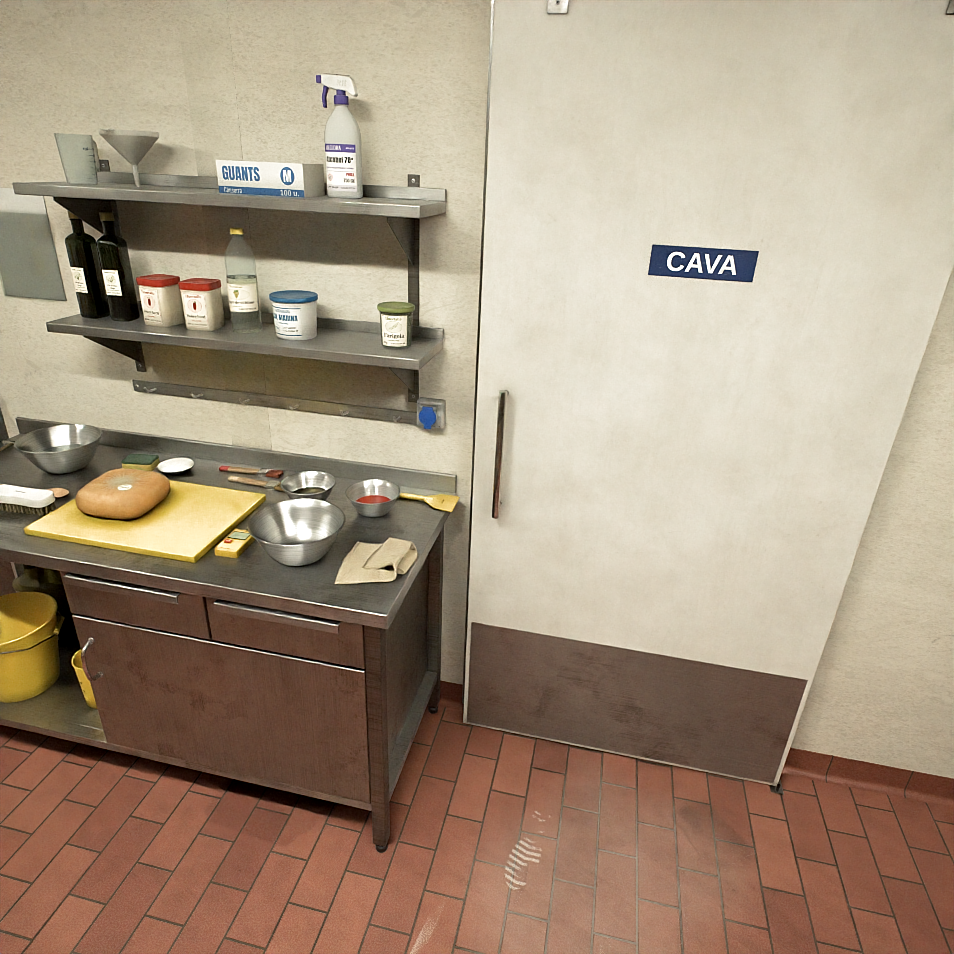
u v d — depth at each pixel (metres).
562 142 1.510
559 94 1.472
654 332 1.639
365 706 1.661
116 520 1.777
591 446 1.799
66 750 2.176
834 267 1.494
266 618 1.563
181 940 1.666
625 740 2.202
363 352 1.693
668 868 1.890
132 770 2.116
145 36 1.703
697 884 1.851
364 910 1.751
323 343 1.759
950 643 1.908
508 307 1.693
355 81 1.638
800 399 1.629
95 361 2.154
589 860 1.902
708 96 1.413
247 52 1.665
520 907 1.774
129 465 2.090
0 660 1.990
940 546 1.798
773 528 1.782
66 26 1.736
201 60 1.696
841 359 1.570
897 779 2.140
